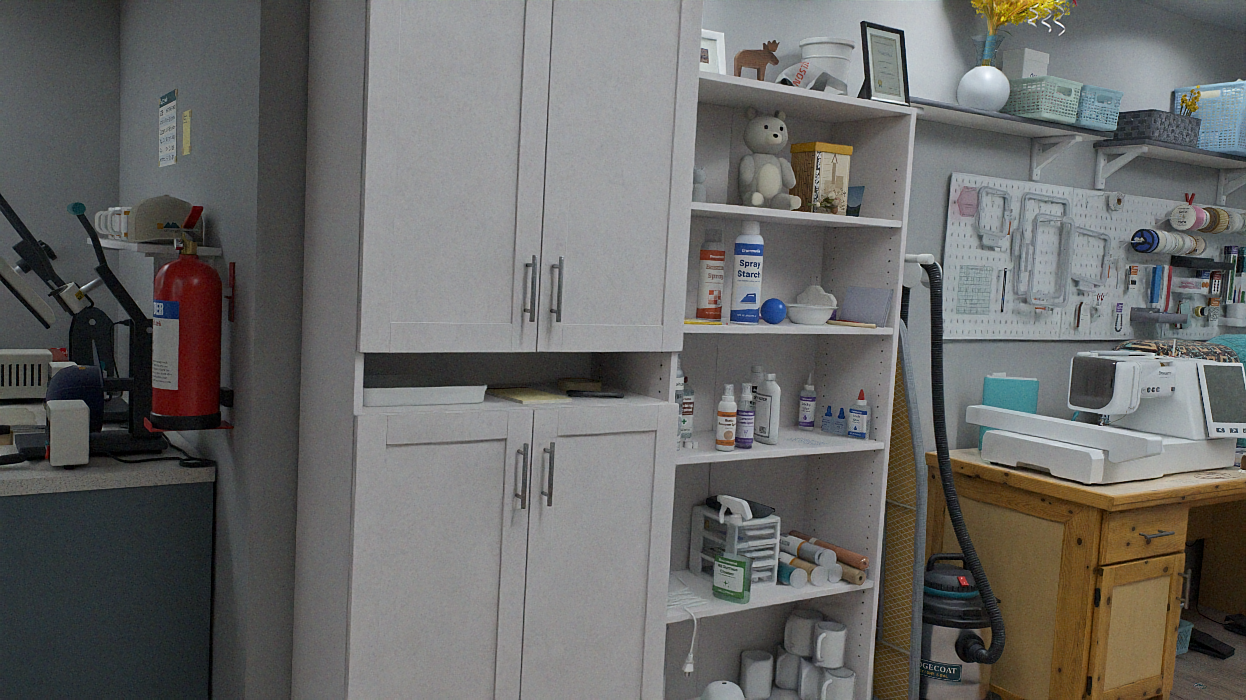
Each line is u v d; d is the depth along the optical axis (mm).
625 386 2618
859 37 3176
